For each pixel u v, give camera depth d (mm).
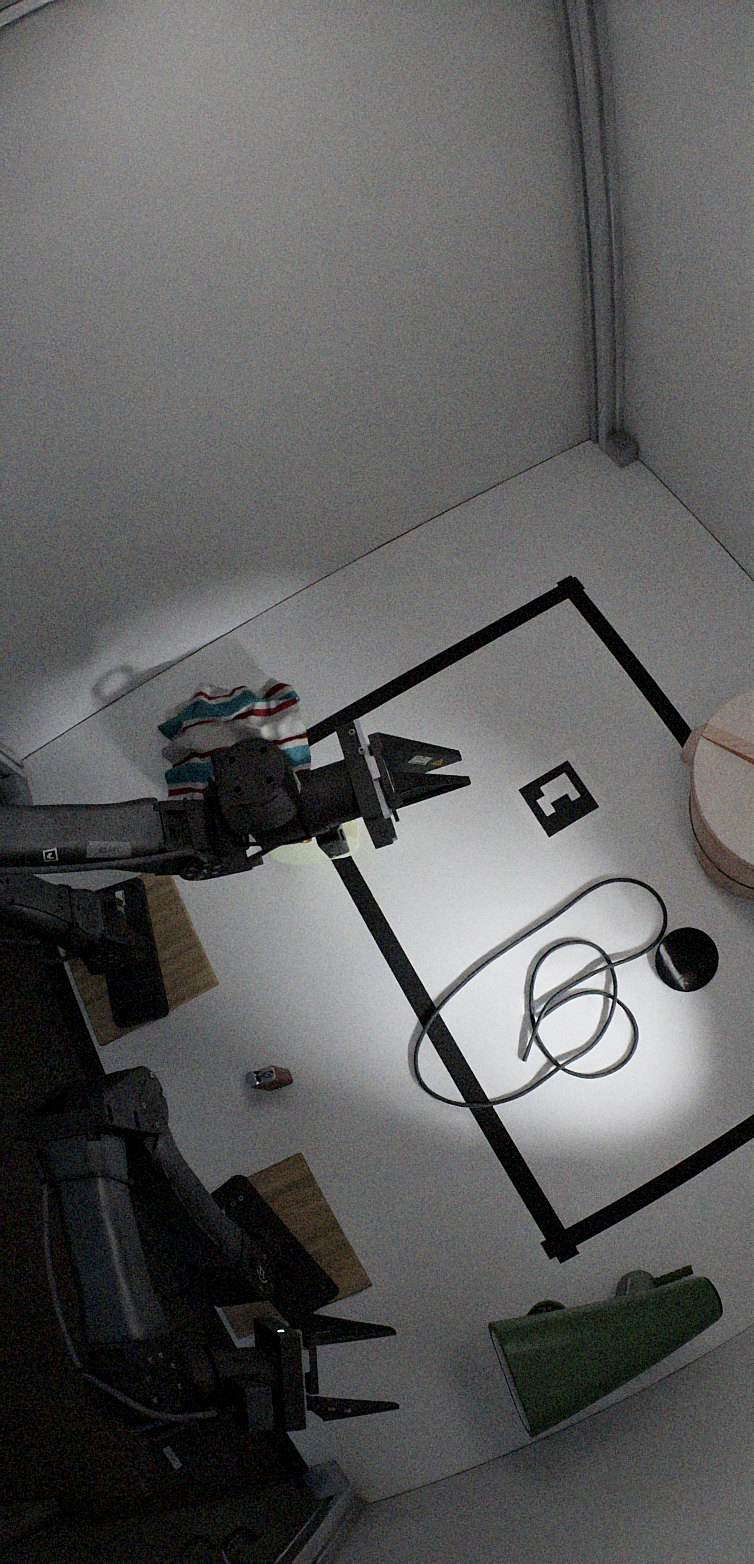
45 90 525
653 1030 921
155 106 590
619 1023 933
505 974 983
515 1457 715
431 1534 574
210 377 887
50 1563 1012
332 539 1204
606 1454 606
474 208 840
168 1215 710
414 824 1081
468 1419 766
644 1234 826
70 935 892
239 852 785
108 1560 1001
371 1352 823
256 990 1033
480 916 1018
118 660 1185
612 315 1029
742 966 927
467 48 651
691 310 883
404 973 1007
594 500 1227
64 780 1212
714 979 929
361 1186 912
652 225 837
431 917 1029
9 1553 1122
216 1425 535
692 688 1078
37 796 1211
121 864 719
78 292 720
